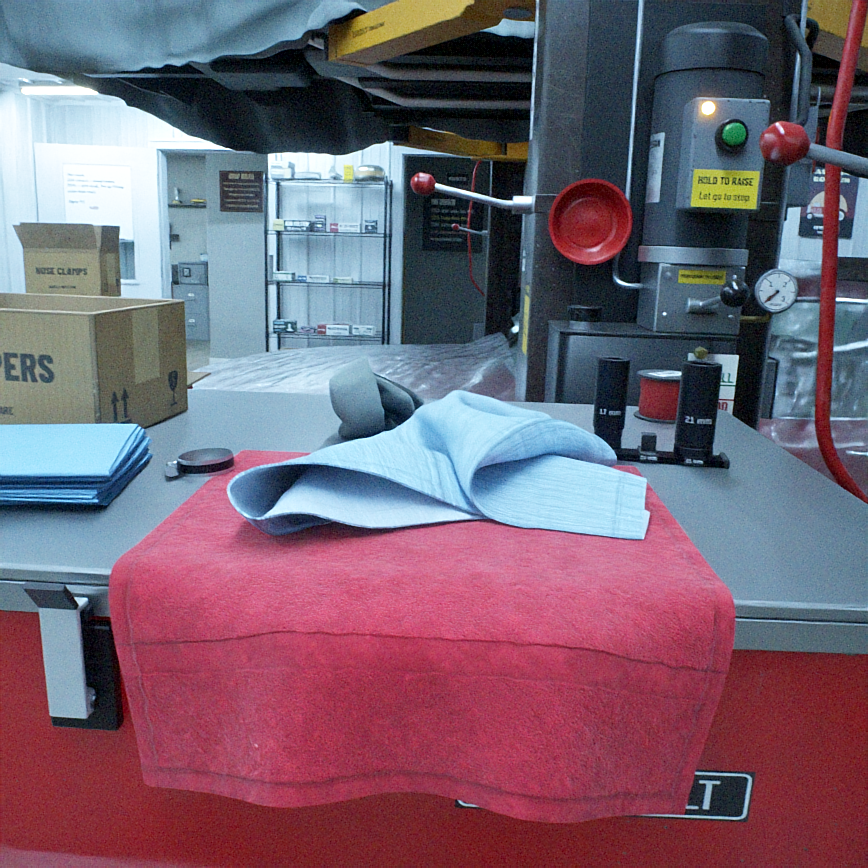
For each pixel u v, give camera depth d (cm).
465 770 38.5
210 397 90.1
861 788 44.4
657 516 53.6
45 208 639.0
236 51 210.8
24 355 65.9
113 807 47.2
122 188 651.2
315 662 38.4
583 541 48.6
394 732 38.9
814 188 640.5
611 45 126.2
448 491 52.7
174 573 42.4
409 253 796.2
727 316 119.3
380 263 675.0
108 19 210.2
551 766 37.3
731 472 65.7
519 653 38.2
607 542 48.6
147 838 47.6
